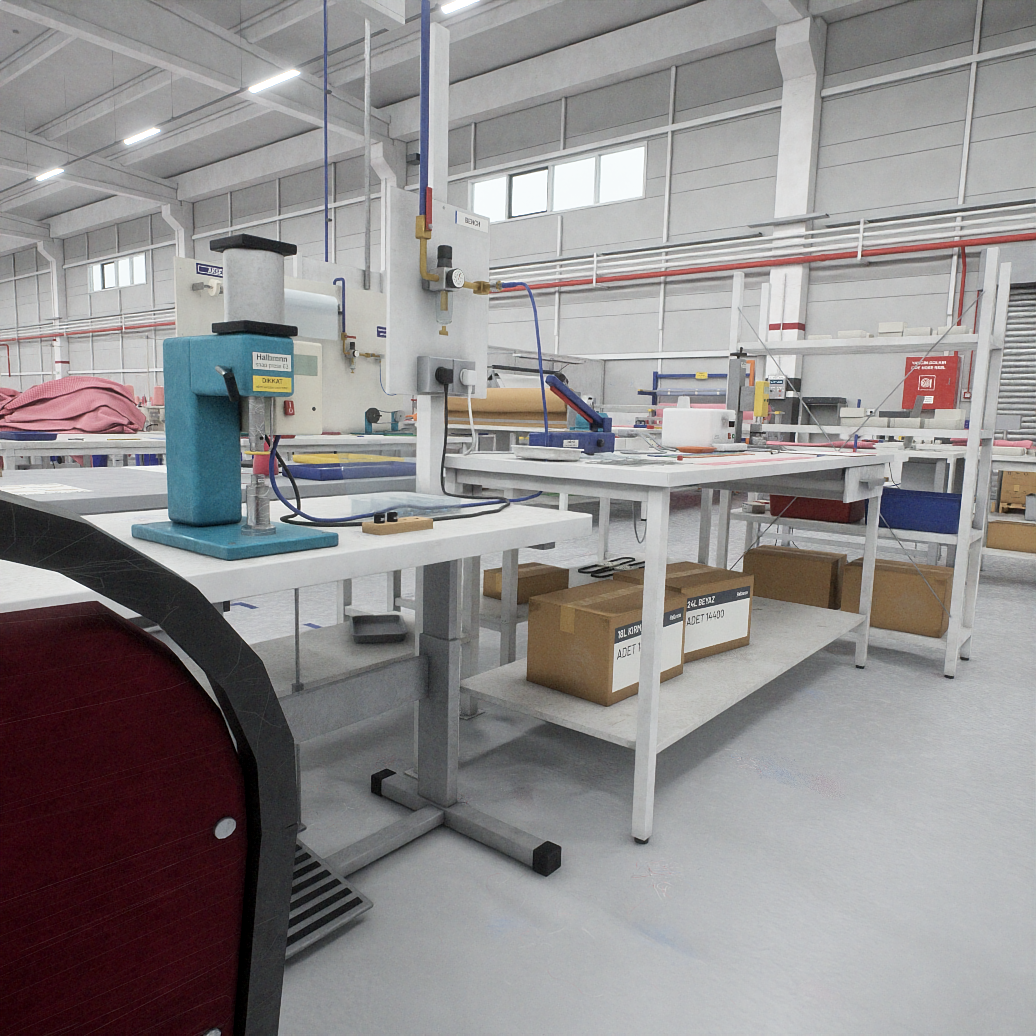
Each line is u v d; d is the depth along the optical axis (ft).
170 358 3.816
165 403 3.885
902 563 10.922
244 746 1.352
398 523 4.249
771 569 11.320
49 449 10.459
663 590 5.630
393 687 5.717
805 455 8.761
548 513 5.299
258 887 1.425
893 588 10.316
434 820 5.900
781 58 37.474
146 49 41.936
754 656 8.167
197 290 14.274
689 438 9.138
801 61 37.196
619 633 6.632
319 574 3.540
